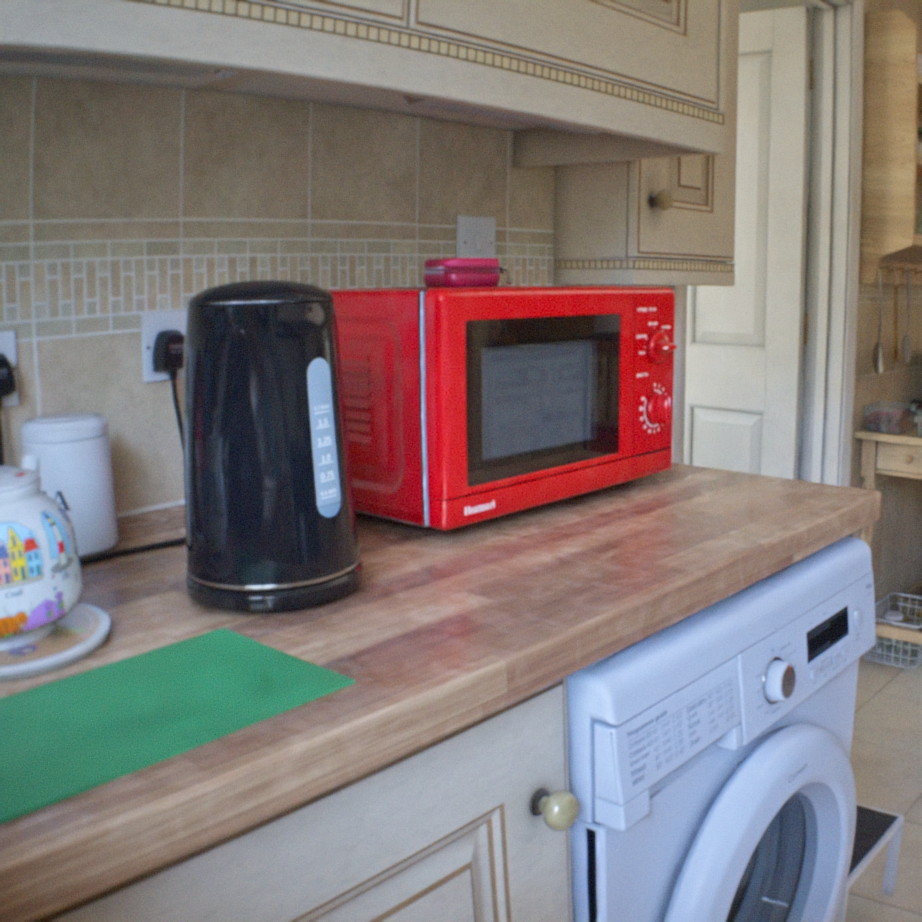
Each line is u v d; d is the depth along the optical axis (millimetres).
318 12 802
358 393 1074
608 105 1173
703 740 970
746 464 3039
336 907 654
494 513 1084
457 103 986
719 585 984
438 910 733
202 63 721
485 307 1029
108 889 488
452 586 891
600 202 1656
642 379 1290
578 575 935
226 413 760
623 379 1253
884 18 2686
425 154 1445
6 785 474
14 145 915
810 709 1240
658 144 1447
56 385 1010
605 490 1309
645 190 1632
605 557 997
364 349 1060
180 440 1165
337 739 593
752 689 1052
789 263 2845
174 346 1106
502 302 1050
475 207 1553
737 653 1023
